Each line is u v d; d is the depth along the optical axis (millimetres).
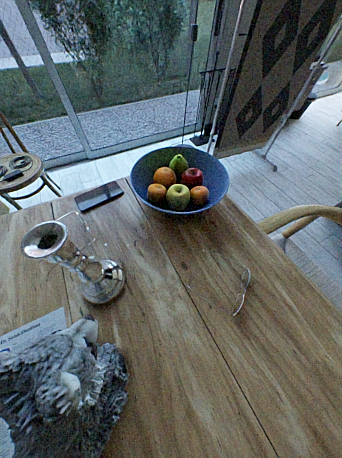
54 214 503
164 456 255
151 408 282
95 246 446
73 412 152
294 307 370
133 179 473
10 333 337
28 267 412
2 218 492
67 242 213
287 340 337
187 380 302
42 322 348
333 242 1334
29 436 167
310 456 256
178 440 264
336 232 1385
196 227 482
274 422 275
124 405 275
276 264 424
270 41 948
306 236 1361
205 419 276
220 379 304
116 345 329
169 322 352
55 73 1234
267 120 1420
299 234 1370
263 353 325
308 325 352
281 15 871
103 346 313
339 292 696
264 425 273
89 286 346
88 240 455
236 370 310
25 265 414
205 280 400
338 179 1744
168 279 401
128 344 330
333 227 1412
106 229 475
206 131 2007
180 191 465
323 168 1839
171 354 322
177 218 499
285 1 832
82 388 174
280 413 281
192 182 488
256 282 399
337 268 1216
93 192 540
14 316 354
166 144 2052
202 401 288
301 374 309
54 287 387
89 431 204
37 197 1552
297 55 1075
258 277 406
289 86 1241
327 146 2074
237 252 441
